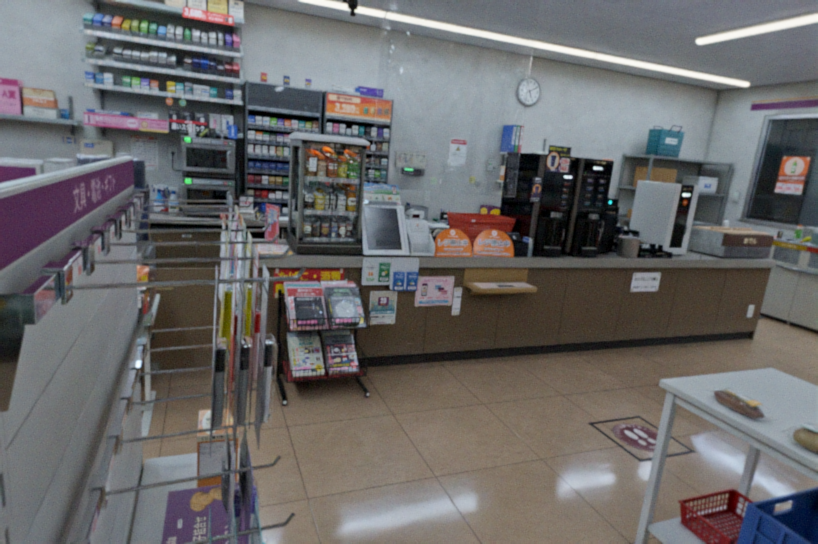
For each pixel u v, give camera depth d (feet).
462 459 8.372
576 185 12.747
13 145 13.949
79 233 2.160
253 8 15.248
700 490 8.126
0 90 13.035
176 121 14.267
